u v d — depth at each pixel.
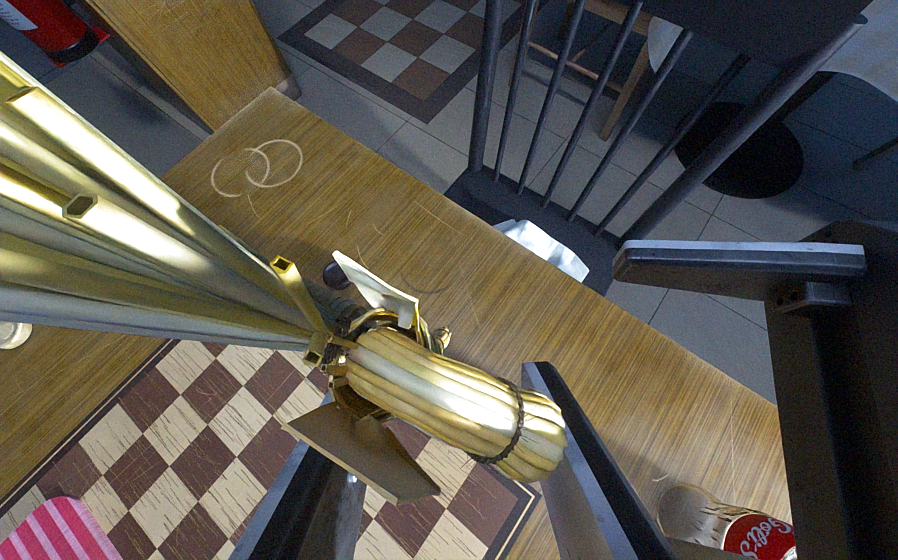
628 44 1.475
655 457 0.270
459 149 1.314
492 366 0.302
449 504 0.265
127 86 1.541
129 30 0.925
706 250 0.101
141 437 0.295
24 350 0.330
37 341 0.332
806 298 0.096
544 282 0.328
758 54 0.332
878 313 0.085
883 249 0.085
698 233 1.137
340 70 1.508
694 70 1.401
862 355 0.094
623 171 1.240
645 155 1.261
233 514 0.270
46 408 0.308
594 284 0.619
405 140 1.344
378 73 1.488
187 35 1.032
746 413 0.278
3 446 0.298
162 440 0.293
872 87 1.322
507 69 1.457
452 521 0.261
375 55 1.531
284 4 1.701
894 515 0.081
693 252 0.102
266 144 0.409
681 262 0.103
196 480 0.281
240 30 1.137
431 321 0.320
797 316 0.111
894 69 0.606
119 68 1.588
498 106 1.384
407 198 0.371
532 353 0.304
